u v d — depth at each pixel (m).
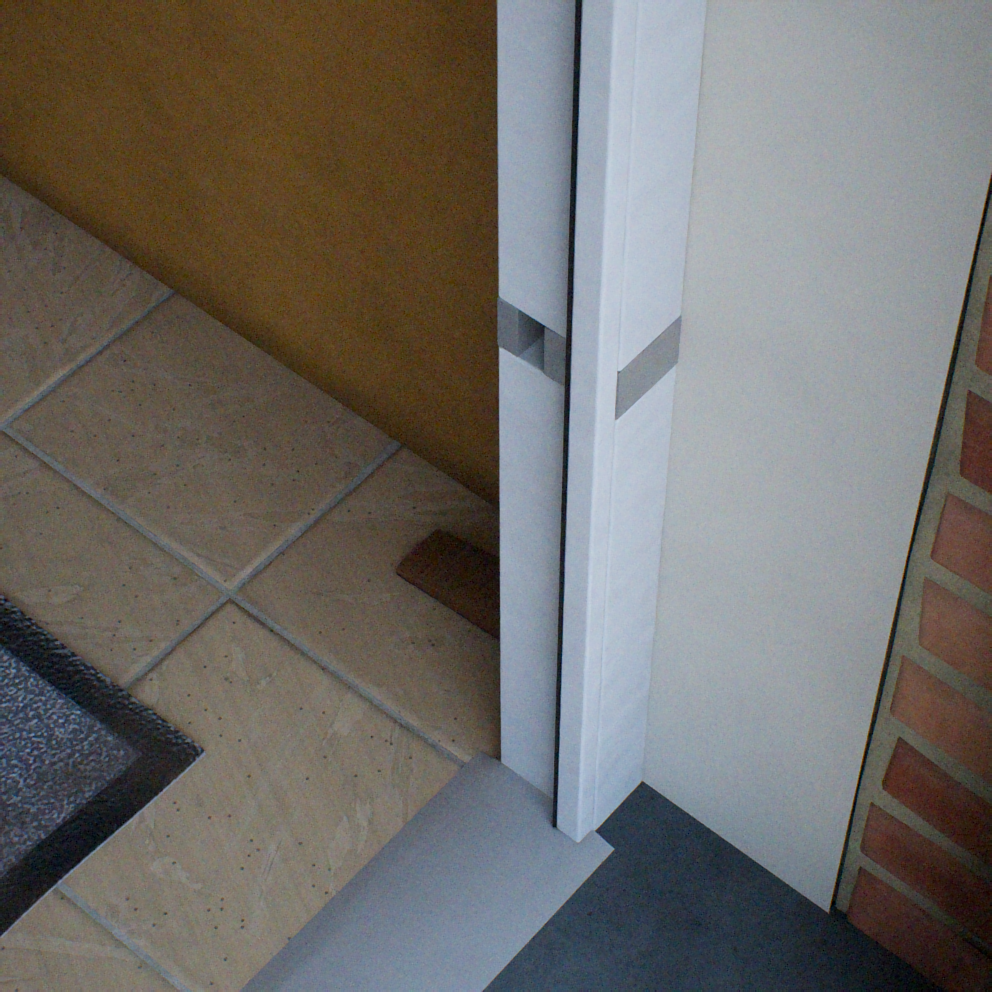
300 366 1.552
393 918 1.314
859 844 1.260
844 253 0.959
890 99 0.886
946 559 1.044
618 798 1.353
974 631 1.066
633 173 0.946
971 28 0.836
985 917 1.210
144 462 1.518
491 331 1.366
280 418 1.540
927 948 1.273
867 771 1.206
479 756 1.382
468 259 1.335
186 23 1.381
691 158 0.982
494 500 1.488
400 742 1.389
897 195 0.916
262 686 1.414
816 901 1.321
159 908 1.324
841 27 0.880
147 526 1.488
